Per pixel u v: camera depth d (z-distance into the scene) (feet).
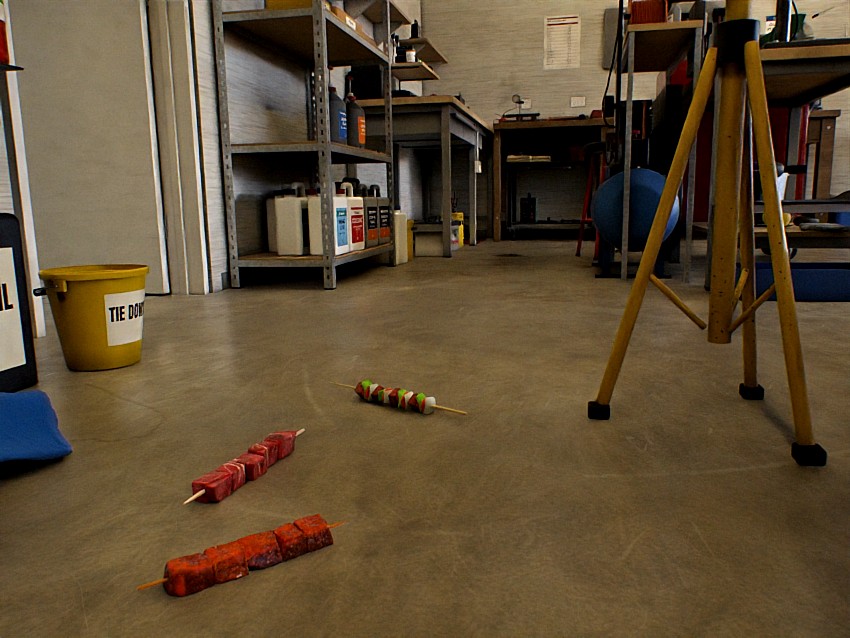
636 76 18.337
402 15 14.163
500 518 2.333
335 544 2.175
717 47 2.983
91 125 7.997
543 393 3.824
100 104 7.933
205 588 1.932
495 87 19.139
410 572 2.004
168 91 7.869
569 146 18.849
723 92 3.018
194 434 3.240
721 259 3.117
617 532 2.222
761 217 9.117
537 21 18.616
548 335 5.446
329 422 3.383
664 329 5.612
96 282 4.361
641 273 3.220
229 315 6.692
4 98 5.368
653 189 8.629
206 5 8.162
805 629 1.710
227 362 4.704
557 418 3.385
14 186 5.486
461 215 15.859
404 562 2.060
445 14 19.082
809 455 2.730
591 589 1.901
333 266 8.557
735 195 3.060
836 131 17.579
